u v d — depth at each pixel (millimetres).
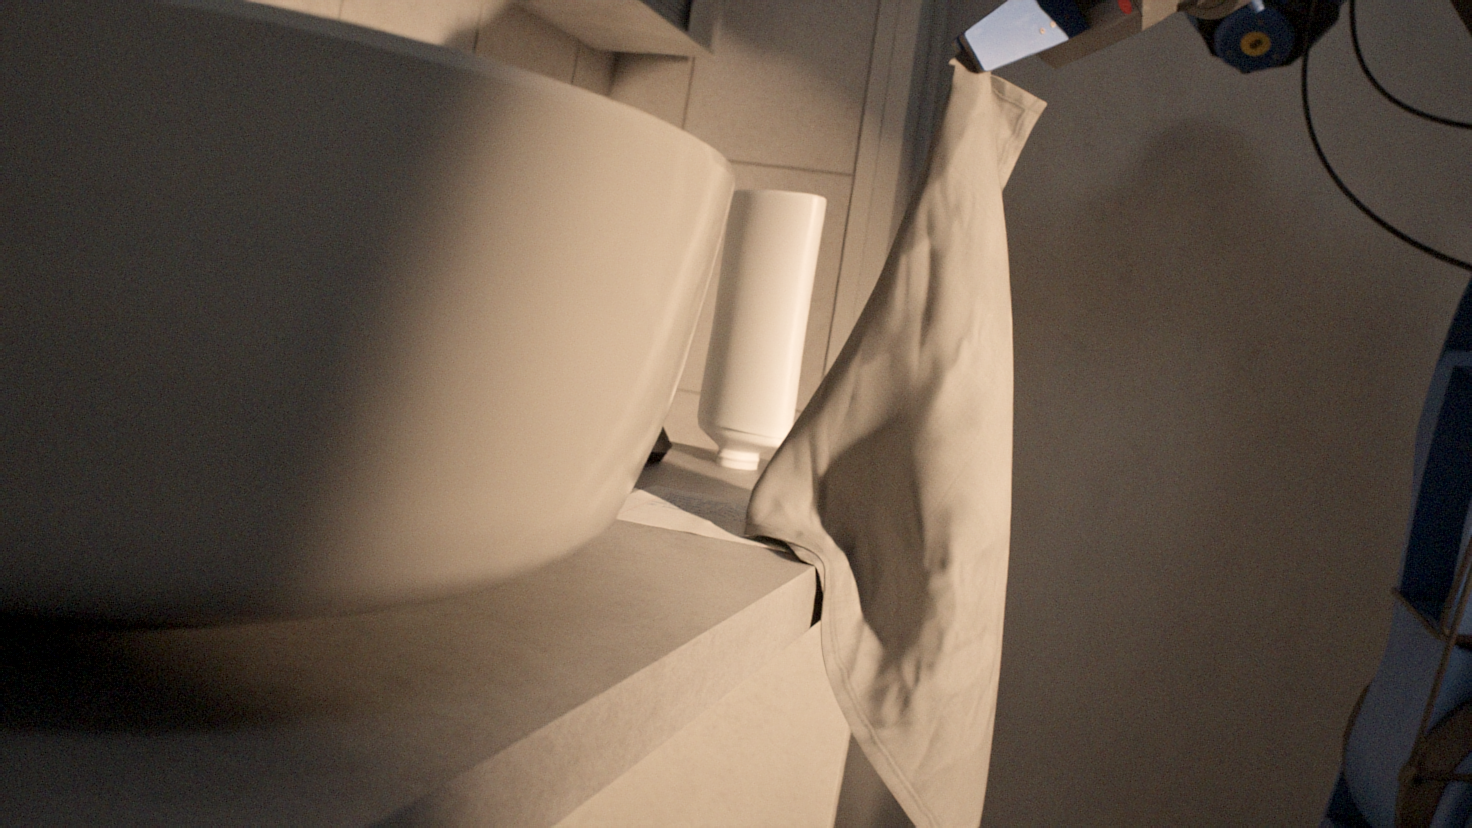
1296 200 1186
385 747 235
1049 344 1270
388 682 275
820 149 1240
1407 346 1152
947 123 528
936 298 516
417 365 223
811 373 1248
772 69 1254
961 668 494
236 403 200
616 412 287
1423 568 697
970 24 1287
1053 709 1274
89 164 174
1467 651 608
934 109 1289
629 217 263
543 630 344
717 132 1273
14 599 196
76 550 193
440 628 327
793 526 542
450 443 237
